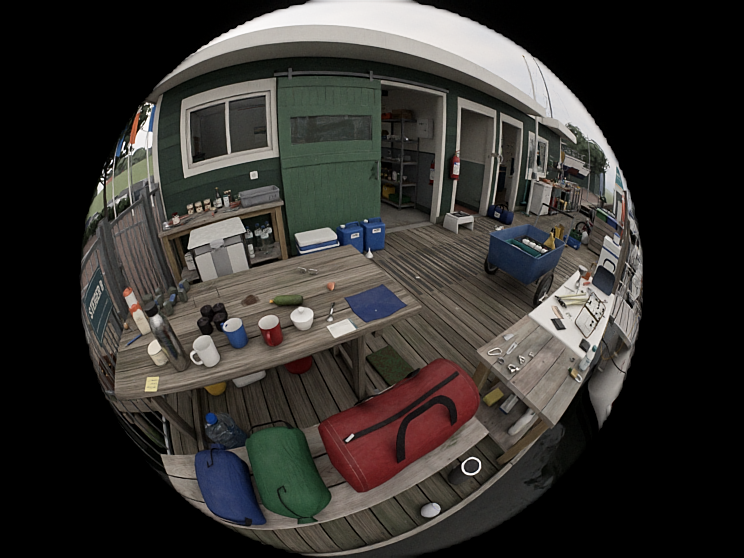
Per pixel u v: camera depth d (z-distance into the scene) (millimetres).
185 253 2497
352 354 1349
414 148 4367
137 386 621
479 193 4690
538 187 4782
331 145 2689
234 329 914
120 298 977
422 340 1923
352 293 1188
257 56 1616
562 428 1794
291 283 1265
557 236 3426
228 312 1061
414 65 2390
